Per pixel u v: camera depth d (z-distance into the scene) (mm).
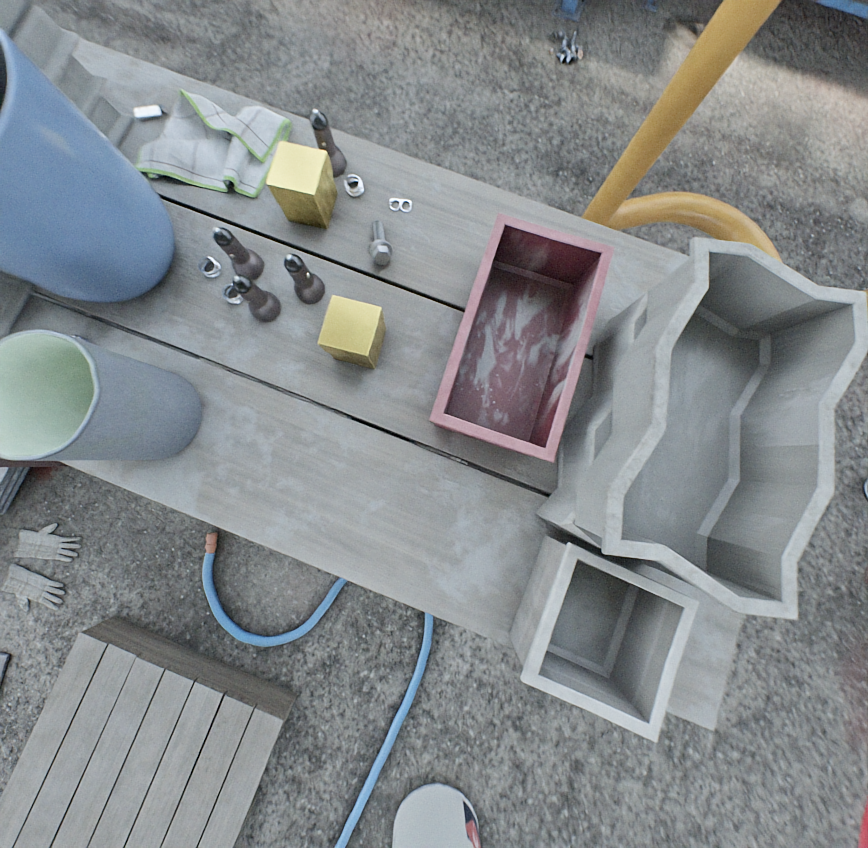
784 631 1197
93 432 232
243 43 1468
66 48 314
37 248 245
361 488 332
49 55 309
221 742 1032
